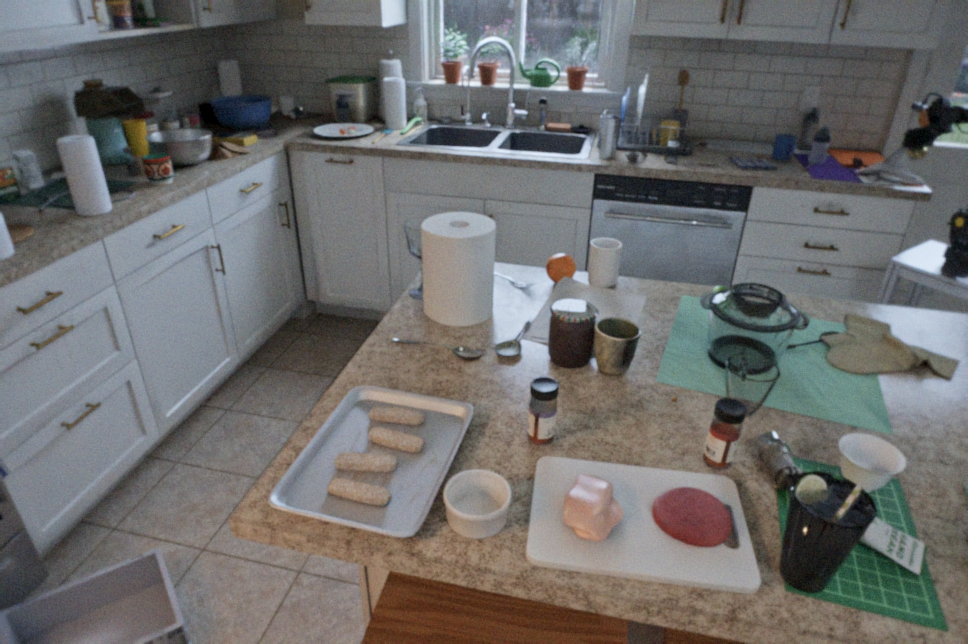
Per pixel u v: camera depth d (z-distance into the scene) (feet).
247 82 10.947
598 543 2.650
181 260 7.299
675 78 9.382
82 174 6.013
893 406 3.600
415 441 3.182
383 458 3.070
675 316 4.525
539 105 10.021
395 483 2.989
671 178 8.082
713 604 2.437
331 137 9.306
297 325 10.428
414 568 2.664
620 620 3.415
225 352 8.403
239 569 6.136
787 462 2.975
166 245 6.979
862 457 3.067
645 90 9.540
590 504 2.722
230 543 6.416
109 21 7.452
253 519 2.787
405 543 2.685
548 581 2.529
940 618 2.372
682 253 8.538
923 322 4.510
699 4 7.987
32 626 5.380
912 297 8.059
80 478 6.191
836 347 4.098
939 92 8.699
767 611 2.410
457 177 8.766
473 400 3.600
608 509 2.724
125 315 6.501
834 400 3.642
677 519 2.712
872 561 2.614
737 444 3.062
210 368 8.116
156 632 5.091
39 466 5.693
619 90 9.618
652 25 8.202
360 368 3.873
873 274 8.091
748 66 9.080
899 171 7.712
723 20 7.884
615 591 2.487
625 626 3.380
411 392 3.660
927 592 2.477
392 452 3.183
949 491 2.992
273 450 7.690
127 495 6.972
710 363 3.978
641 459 3.178
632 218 8.266
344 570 6.154
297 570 6.146
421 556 2.630
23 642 5.372
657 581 2.520
